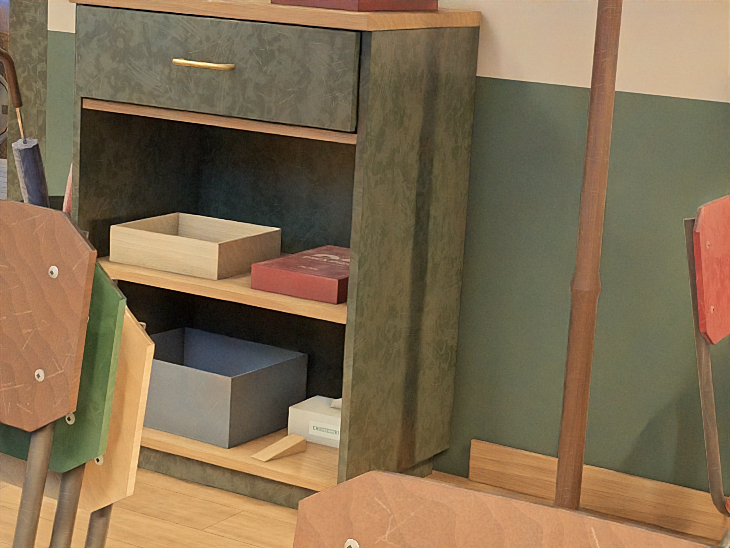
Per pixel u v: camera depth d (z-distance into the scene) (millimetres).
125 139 3535
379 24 3035
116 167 3523
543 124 3342
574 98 3300
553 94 3322
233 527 3185
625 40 3227
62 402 1285
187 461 3426
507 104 3377
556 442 3432
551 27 3303
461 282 3487
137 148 3574
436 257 3372
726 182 3165
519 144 3376
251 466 3311
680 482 3303
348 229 3595
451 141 3351
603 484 3377
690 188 3204
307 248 3657
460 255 3463
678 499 3298
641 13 3203
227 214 3754
